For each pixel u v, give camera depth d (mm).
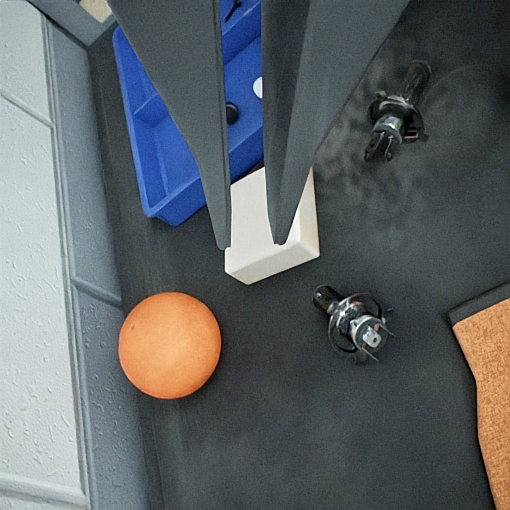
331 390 485
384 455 444
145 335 510
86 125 841
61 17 908
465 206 474
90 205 755
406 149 521
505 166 466
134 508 570
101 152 783
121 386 638
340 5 136
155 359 507
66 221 705
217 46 139
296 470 479
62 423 557
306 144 158
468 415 421
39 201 687
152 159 684
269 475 490
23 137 723
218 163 159
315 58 143
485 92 497
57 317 618
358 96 570
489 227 457
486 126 487
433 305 461
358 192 534
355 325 449
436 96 522
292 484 476
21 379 547
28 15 871
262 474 494
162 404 578
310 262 538
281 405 506
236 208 566
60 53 885
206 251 613
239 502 497
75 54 917
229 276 585
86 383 603
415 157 514
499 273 442
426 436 432
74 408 576
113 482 567
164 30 134
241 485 501
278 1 162
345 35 140
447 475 415
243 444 513
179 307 521
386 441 446
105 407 606
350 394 475
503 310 419
